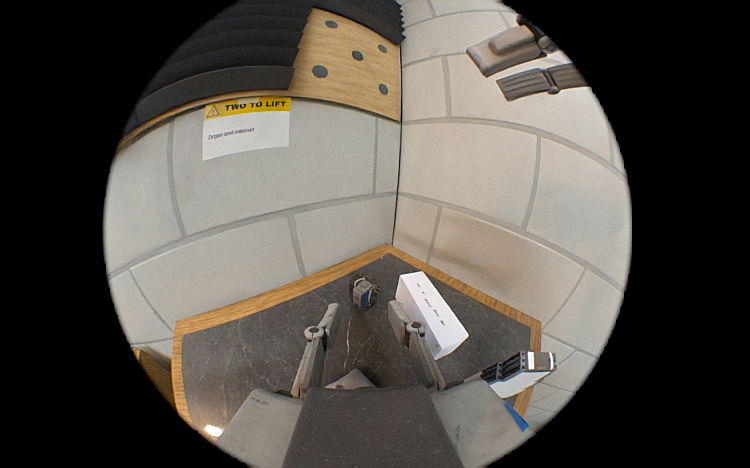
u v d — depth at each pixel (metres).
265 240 0.248
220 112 0.107
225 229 0.188
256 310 0.203
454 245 0.360
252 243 0.231
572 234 0.103
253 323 0.176
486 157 0.238
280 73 0.118
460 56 0.149
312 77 0.173
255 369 0.106
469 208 0.306
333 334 0.117
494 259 0.277
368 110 0.283
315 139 0.246
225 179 0.163
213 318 0.149
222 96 0.091
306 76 0.165
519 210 0.210
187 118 0.065
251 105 0.139
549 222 0.154
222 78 0.062
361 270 0.340
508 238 0.242
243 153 0.170
